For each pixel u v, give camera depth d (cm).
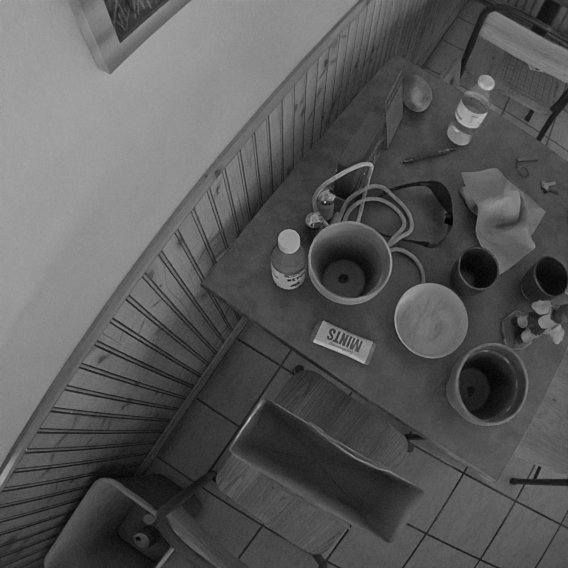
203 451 152.0
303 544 101.9
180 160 65.2
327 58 92.8
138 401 107.6
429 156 99.6
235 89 66.9
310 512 104.4
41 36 31.3
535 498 142.9
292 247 73.9
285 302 90.9
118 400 95.0
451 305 88.0
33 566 95.1
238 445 93.9
